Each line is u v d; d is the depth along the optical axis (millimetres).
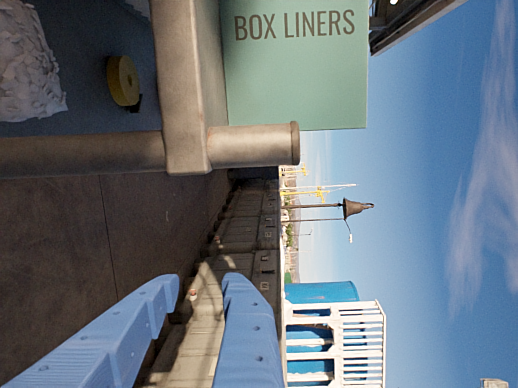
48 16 509
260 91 344
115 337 82
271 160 254
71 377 70
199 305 3305
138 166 256
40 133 481
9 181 1467
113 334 83
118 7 740
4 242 1427
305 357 7529
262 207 6244
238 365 74
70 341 81
